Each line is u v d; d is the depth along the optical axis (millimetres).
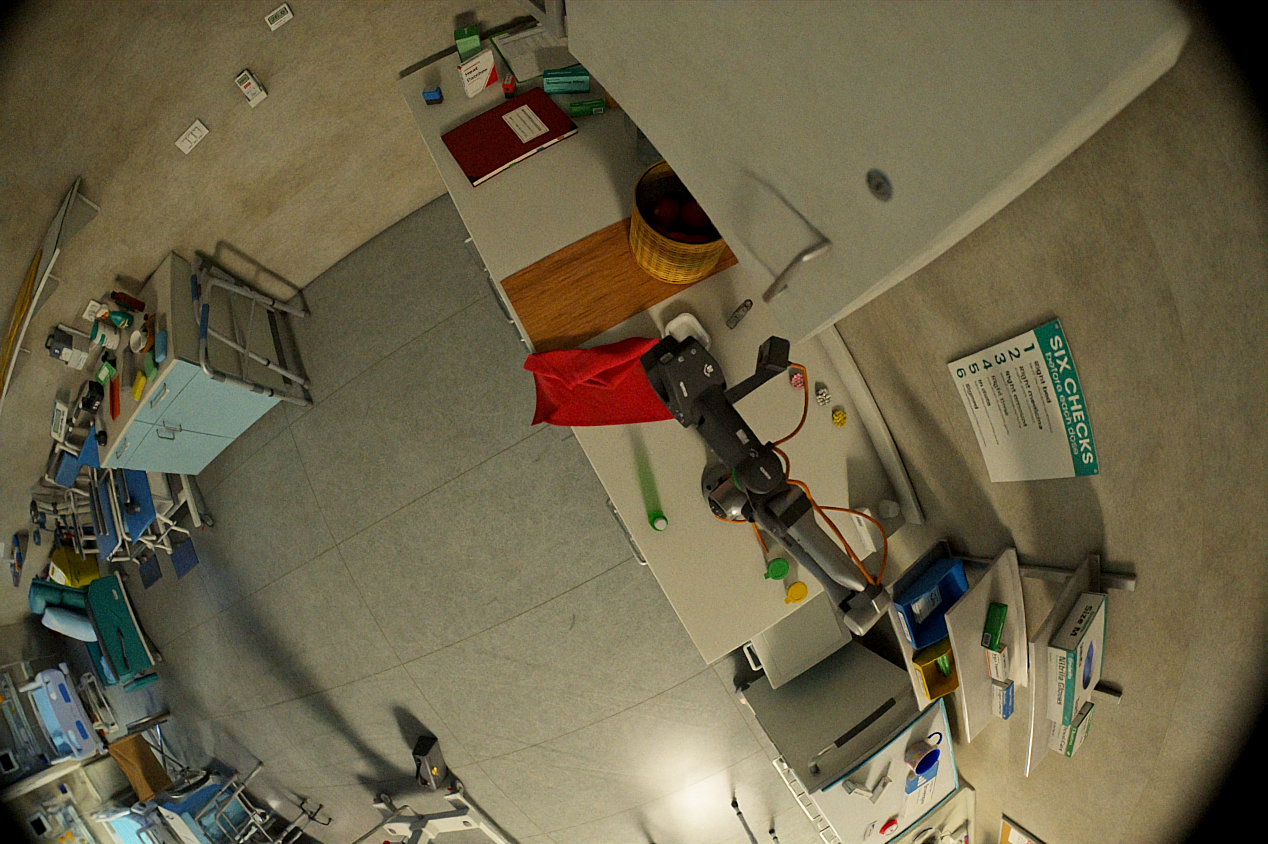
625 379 1034
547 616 1821
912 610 837
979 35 110
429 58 1230
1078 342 348
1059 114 95
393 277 2006
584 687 1778
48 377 719
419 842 1249
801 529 670
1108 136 149
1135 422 256
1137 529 255
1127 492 282
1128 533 277
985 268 487
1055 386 417
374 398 1932
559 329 1048
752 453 693
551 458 1907
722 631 964
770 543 992
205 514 1780
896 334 789
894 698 922
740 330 1054
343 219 1775
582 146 1117
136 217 805
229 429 1703
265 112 966
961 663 585
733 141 434
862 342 917
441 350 1962
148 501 1350
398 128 1487
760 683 1618
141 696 1542
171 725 1540
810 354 1048
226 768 1541
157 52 379
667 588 978
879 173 276
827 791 824
